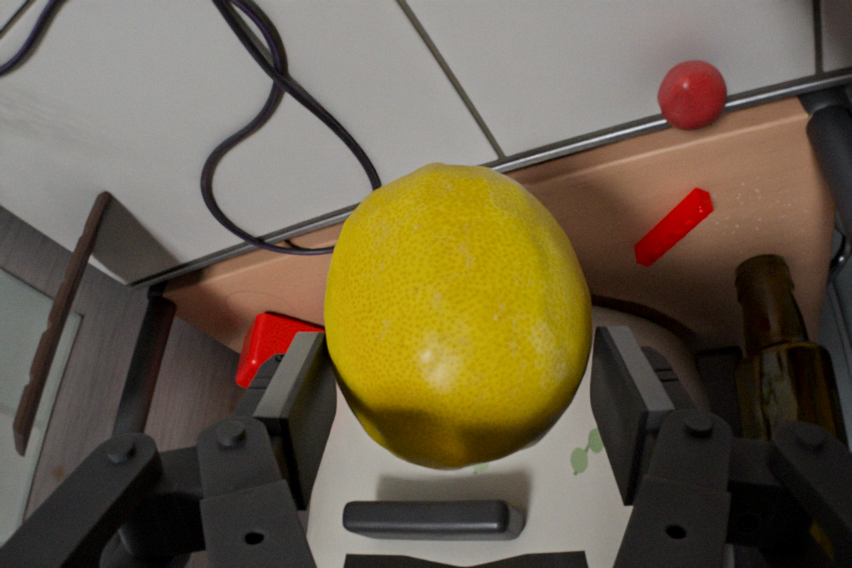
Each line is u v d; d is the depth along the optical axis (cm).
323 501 29.1
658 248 25.4
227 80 19.7
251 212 26.6
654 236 25.5
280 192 25.2
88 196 25.9
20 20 16.9
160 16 17.2
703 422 8.8
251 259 31.2
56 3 16.1
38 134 22.1
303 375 11.3
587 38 17.5
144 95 20.3
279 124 21.6
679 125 17.5
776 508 8.2
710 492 6.8
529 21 17.1
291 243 30.0
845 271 79.2
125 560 8.9
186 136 22.3
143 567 8.8
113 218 27.5
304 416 11.0
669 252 27.3
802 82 17.9
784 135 20.0
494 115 20.7
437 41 18.1
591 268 29.0
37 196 26.0
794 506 8.1
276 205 26.1
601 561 22.0
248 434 9.3
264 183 24.7
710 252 27.0
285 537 6.5
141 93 20.2
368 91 20.1
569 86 19.3
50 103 20.5
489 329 10.3
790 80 17.9
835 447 8.0
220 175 24.4
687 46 17.2
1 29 17.2
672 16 16.3
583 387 25.8
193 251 29.8
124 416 30.6
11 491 26.0
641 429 9.8
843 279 78.9
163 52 18.6
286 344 34.1
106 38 17.9
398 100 20.4
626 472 10.4
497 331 10.3
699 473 7.9
